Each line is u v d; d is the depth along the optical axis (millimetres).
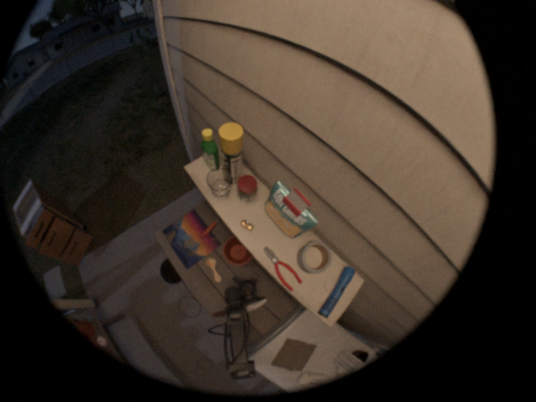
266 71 345
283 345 444
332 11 175
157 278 1211
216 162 596
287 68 301
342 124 261
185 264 763
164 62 849
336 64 223
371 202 271
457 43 65
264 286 710
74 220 1162
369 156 239
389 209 238
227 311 448
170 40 684
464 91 78
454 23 56
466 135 88
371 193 266
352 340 394
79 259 974
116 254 1275
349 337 414
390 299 280
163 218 1666
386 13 121
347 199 321
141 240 1452
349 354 302
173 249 813
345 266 396
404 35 118
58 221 821
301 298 342
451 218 121
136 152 2168
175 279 1144
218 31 400
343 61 204
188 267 754
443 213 135
